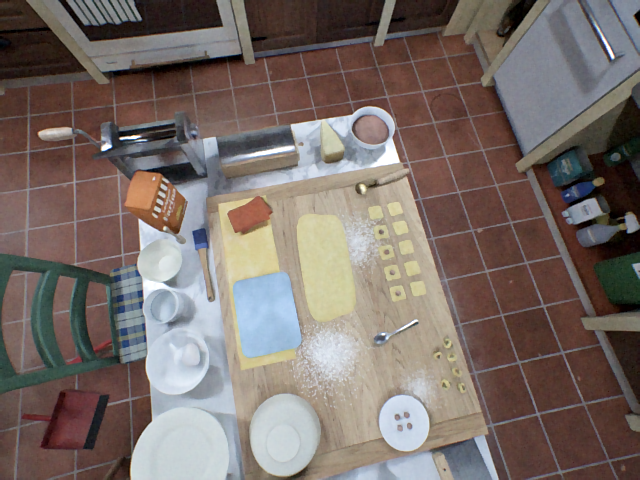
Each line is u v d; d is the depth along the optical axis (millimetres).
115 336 1151
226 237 815
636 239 1706
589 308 1671
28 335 1562
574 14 1429
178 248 775
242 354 742
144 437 623
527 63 1699
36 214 1725
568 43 1473
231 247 809
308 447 652
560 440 1526
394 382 739
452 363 755
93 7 1487
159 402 731
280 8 1733
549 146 1661
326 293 786
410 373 745
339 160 910
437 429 716
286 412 668
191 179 873
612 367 1619
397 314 780
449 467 709
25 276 1637
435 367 751
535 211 1839
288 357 744
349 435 706
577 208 1672
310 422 671
